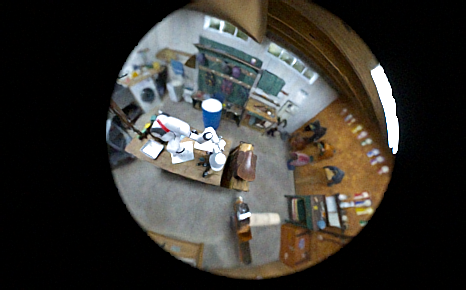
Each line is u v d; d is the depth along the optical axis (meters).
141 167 1.109
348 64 0.573
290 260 0.898
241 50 1.454
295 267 0.759
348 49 0.300
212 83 1.990
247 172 1.085
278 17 0.441
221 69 1.631
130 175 0.932
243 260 0.782
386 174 0.642
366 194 0.790
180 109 2.173
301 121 2.818
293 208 1.694
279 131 3.417
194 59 1.571
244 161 1.176
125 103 1.002
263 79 1.721
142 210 0.784
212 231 1.109
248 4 0.147
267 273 0.729
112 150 0.748
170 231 0.833
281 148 3.004
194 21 0.977
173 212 1.026
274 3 0.359
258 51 1.443
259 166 2.265
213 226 1.166
